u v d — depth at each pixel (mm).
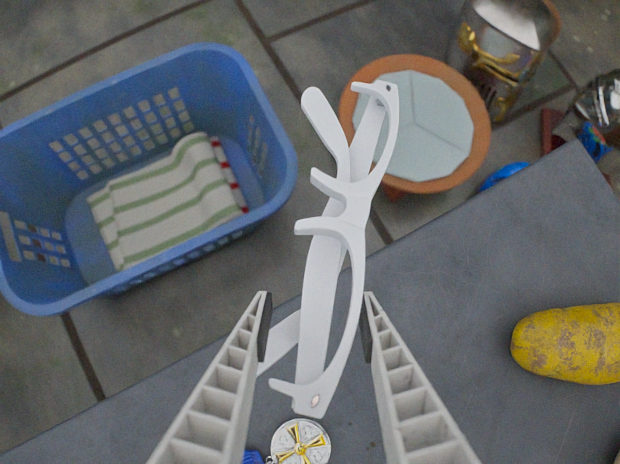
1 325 955
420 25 1216
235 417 102
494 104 1102
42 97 1102
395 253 264
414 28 1212
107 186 1040
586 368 221
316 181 166
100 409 233
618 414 247
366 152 195
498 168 1043
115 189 1032
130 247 996
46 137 847
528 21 931
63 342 957
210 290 1005
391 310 256
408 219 1071
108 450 228
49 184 949
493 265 265
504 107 1095
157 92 898
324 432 235
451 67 1134
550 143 1114
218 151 1051
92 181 1033
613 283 267
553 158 286
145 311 985
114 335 968
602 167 1001
